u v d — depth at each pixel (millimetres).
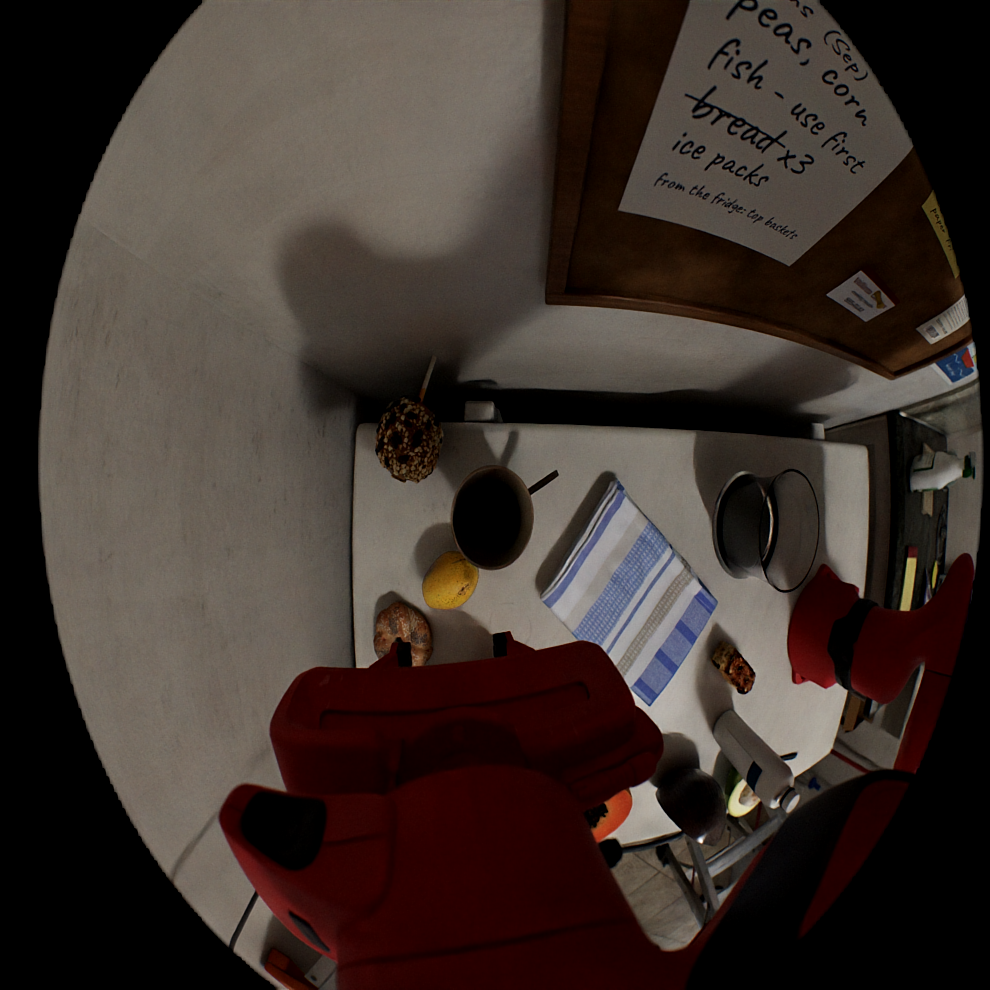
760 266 161
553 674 154
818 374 307
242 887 110
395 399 582
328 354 365
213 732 178
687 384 434
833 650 256
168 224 102
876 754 427
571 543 395
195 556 201
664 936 941
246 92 64
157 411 156
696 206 133
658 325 285
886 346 166
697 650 371
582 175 126
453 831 52
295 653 347
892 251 76
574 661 164
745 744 281
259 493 302
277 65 62
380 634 375
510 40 78
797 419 534
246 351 270
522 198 160
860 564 350
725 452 390
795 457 380
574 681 147
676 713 366
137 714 85
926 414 244
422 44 76
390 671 153
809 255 131
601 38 65
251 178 111
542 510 400
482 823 54
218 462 238
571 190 136
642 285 214
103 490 93
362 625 403
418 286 244
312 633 392
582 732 113
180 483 186
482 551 325
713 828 238
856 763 525
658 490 393
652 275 201
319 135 104
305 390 390
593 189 140
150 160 50
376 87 90
